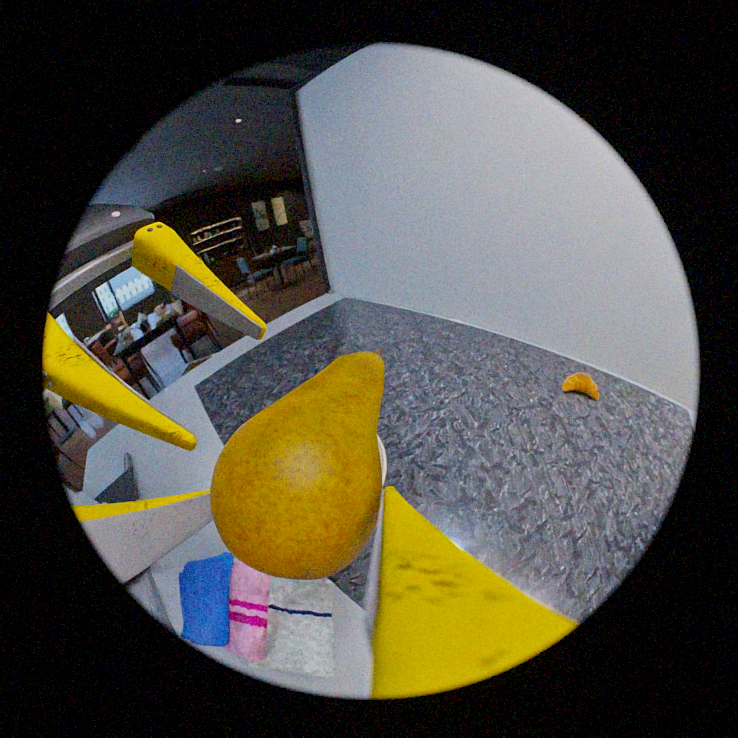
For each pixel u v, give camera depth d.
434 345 0.642
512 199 0.426
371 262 0.855
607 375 0.439
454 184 0.496
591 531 0.205
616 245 0.306
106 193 1.385
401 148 0.507
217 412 0.533
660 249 0.221
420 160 0.503
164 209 3.654
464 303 0.700
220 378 0.657
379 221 0.723
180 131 1.234
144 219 0.086
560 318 0.505
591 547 0.187
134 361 1.844
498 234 0.507
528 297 0.545
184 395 0.616
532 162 0.334
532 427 0.384
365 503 0.071
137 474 0.377
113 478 0.359
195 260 0.107
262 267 6.638
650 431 0.281
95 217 0.057
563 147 0.261
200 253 4.936
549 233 0.413
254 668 0.121
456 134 0.396
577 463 0.300
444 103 0.347
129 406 0.055
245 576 0.207
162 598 0.174
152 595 0.162
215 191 4.432
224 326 3.311
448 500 0.314
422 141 0.459
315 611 0.186
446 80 0.292
